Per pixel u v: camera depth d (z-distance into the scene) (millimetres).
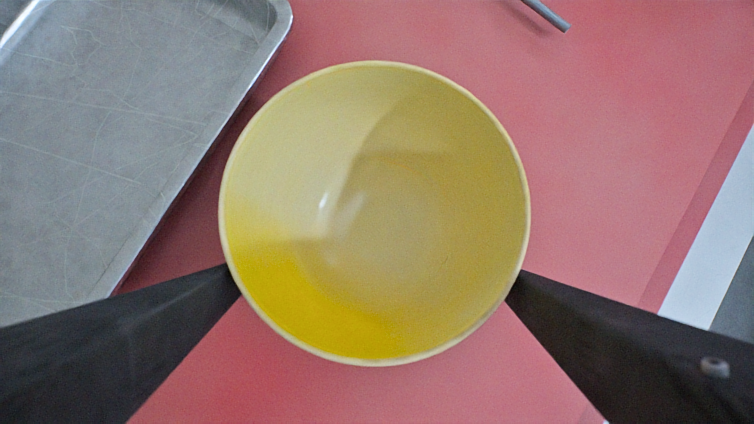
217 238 187
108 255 182
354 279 175
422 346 119
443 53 207
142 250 164
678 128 202
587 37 211
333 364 178
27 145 191
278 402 174
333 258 177
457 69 206
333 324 143
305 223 175
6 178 188
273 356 178
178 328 91
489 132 132
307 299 152
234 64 201
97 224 185
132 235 162
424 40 209
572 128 201
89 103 196
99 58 200
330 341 124
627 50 210
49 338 64
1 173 188
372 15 211
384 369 178
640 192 195
